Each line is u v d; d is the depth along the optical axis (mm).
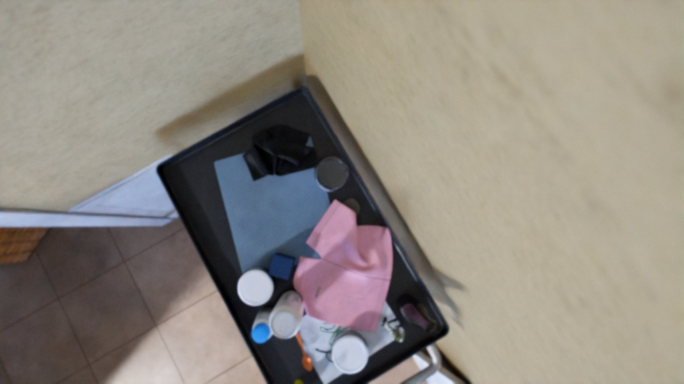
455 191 452
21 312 1604
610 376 344
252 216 811
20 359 1579
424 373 752
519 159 293
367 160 838
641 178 200
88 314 1603
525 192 310
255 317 786
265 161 816
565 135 234
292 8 669
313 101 826
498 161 324
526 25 216
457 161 402
